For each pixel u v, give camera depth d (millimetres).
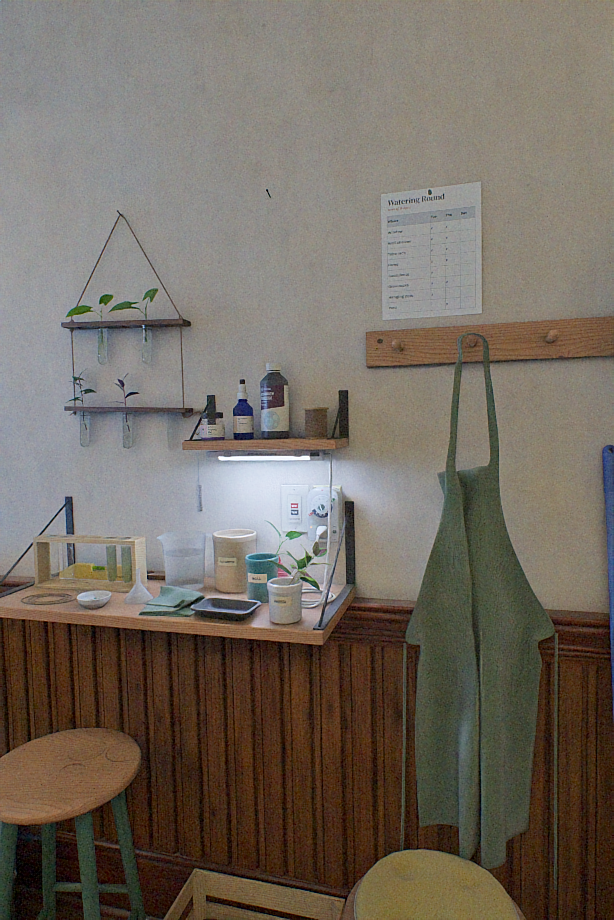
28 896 1673
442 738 1299
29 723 1674
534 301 1245
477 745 1187
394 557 1361
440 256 1291
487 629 1197
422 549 1342
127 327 1505
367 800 1401
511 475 1279
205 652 1495
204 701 1507
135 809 1584
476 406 1290
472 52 1247
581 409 1233
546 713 1289
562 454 1248
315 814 1454
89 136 1509
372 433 1357
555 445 1251
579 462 1240
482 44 1241
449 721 1291
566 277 1225
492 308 1268
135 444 1529
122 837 1373
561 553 1261
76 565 1492
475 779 1185
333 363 1372
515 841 1315
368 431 1359
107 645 1575
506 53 1229
